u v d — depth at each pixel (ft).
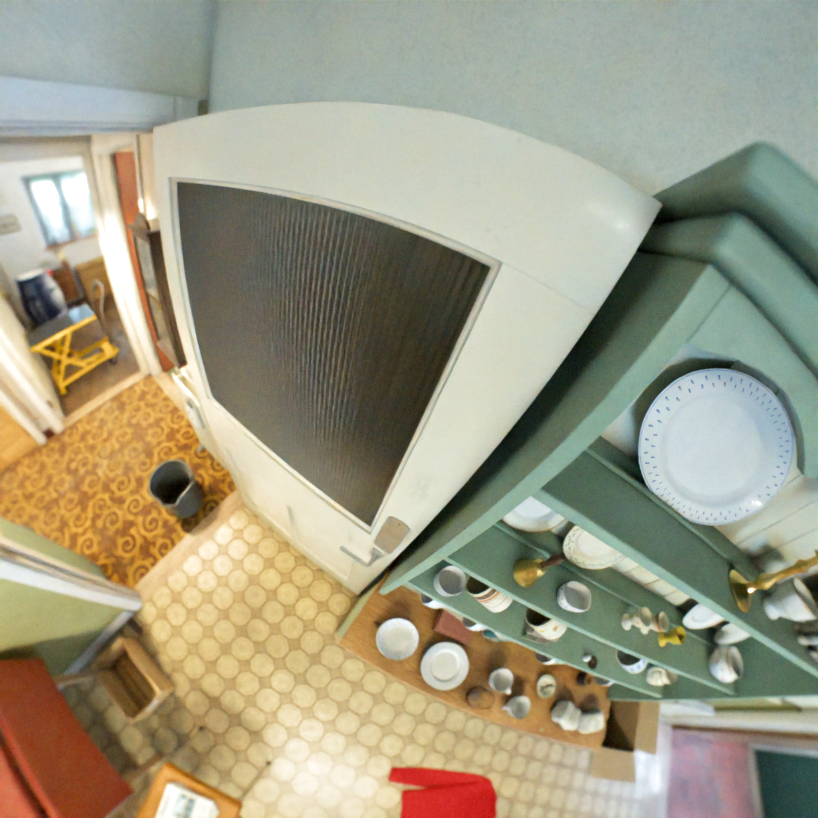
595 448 1.226
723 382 0.775
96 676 1.867
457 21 0.522
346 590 5.126
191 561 4.356
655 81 0.402
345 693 3.693
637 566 1.663
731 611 0.716
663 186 0.640
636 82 0.439
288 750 2.637
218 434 3.569
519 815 2.238
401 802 2.344
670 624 1.482
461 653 2.501
